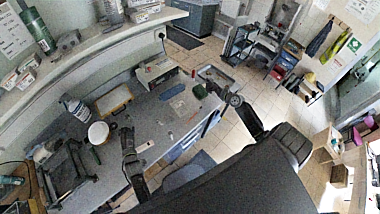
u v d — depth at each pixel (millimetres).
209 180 121
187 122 671
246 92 1975
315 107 1966
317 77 1695
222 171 128
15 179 252
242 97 562
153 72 740
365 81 1193
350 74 2011
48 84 393
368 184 448
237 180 120
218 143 1484
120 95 725
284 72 2011
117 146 571
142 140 604
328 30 1058
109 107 672
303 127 1679
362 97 1157
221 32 2790
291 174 122
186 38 2797
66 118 575
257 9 1840
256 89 2038
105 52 546
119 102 697
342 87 2319
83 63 486
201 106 732
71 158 417
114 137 595
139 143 594
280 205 101
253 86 2071
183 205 104
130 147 464
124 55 651
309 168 1291
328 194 1017
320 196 1027
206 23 2540
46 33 232
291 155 158
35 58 233
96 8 380
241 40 2060
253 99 1906
